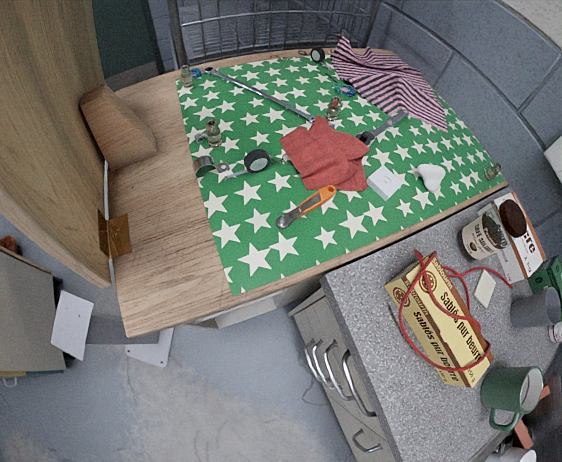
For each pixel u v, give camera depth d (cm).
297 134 42.8
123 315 30.1
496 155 49.3
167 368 102.2
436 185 41.1
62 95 19.6
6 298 61.0
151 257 33.9
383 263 36.5
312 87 52.0
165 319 30.7
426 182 41.8
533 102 32.7
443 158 47.3
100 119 28.9
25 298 74.1
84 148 28.2
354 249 37.0
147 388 96.5
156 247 34.6
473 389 28.7
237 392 101.4
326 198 38.3
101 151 34.1
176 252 34.6
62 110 20.1
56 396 83.0
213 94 48.7
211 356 107.2
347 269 35.7
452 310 27.5
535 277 35.1
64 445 70.3
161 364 101.5
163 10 124.1
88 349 99.0
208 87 49.7
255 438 92.3
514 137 41.9
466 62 45.6
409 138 48.3
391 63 62.1
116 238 34.3
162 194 38.2
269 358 109.3
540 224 41.1
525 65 30.0
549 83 26.2
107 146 33.9
